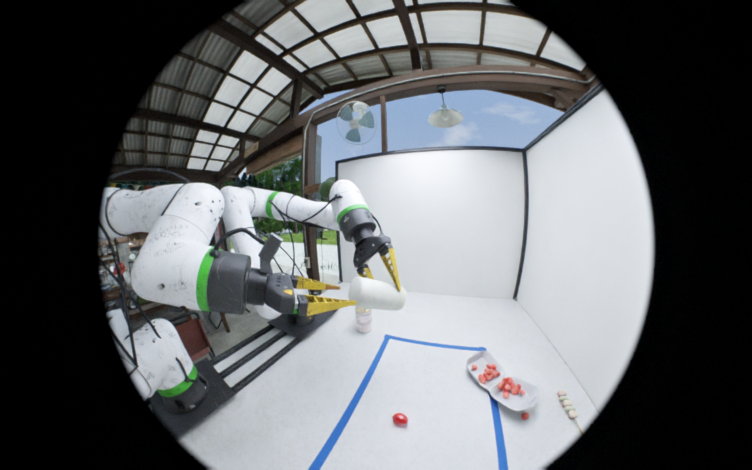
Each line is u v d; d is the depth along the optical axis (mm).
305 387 388
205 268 157
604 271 241
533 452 126
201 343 754
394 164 1002
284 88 1770
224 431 183
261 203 572
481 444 194
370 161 1055
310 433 249
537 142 546
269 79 1546
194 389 216
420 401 349
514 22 424
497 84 825
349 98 1315
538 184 612
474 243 910
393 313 842
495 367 391
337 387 402
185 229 159
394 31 926
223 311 179
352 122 1289
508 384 318
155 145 1289
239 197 462
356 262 460
